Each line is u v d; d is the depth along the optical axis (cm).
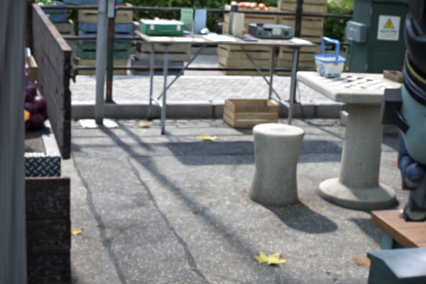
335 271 377.5
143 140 605.8
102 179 502.3
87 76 801.3
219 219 442.0
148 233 414.4
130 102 684.9
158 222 431.6
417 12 52.6
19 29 55.2
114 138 606.8
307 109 725.1
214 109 701.8
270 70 694.1
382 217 220.9
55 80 273.2
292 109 652.1
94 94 712.3
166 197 474.7
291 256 393.9
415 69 58.2
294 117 720.9
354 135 477.3
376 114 472.4
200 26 666.1
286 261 387.2
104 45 630.8
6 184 57.9
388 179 538.4
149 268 369.7
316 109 728.9
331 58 500.4
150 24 629.1
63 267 249.6
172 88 761.6
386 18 648.6
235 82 814.8
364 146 475.9
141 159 553.3
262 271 373.7
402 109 62.0
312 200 484.4
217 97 729.7
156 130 639.9
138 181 502.7
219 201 473.0
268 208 465.2
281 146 461.3
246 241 411.2
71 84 755.1
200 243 404.9
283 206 470.3
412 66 58.4
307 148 610.3
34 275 247.5
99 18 624.6
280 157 464.0
